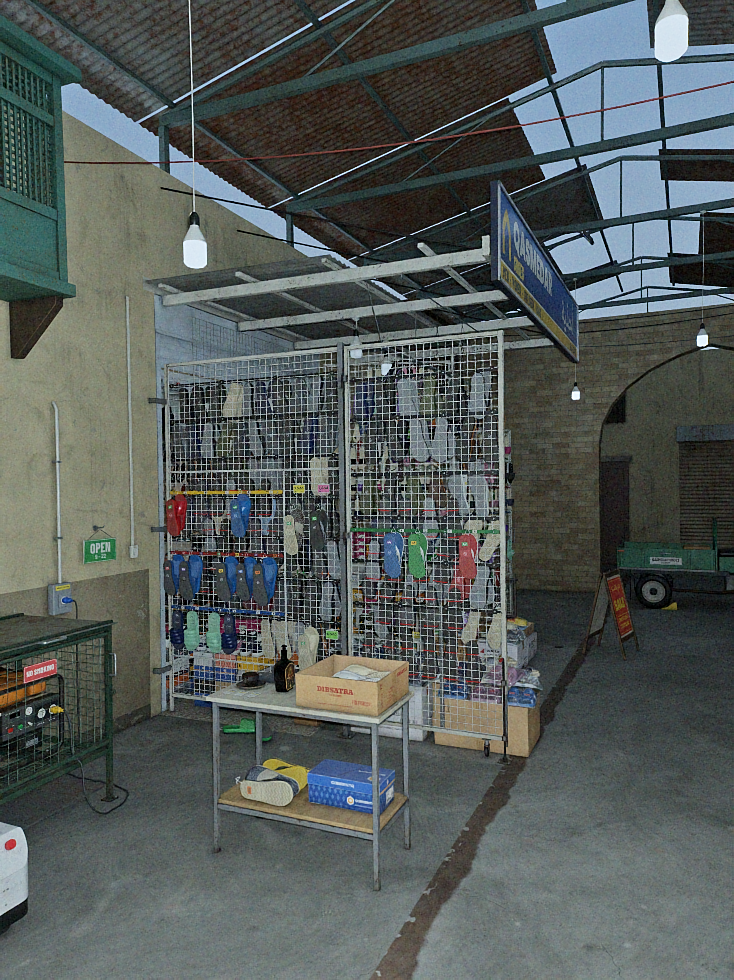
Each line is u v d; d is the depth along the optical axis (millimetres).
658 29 2471
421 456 4855
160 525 5695
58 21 4733
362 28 5111
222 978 2651
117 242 5292
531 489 11657
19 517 4498
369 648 5021
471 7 5468
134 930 2942
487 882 3236
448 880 3255
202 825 3808
